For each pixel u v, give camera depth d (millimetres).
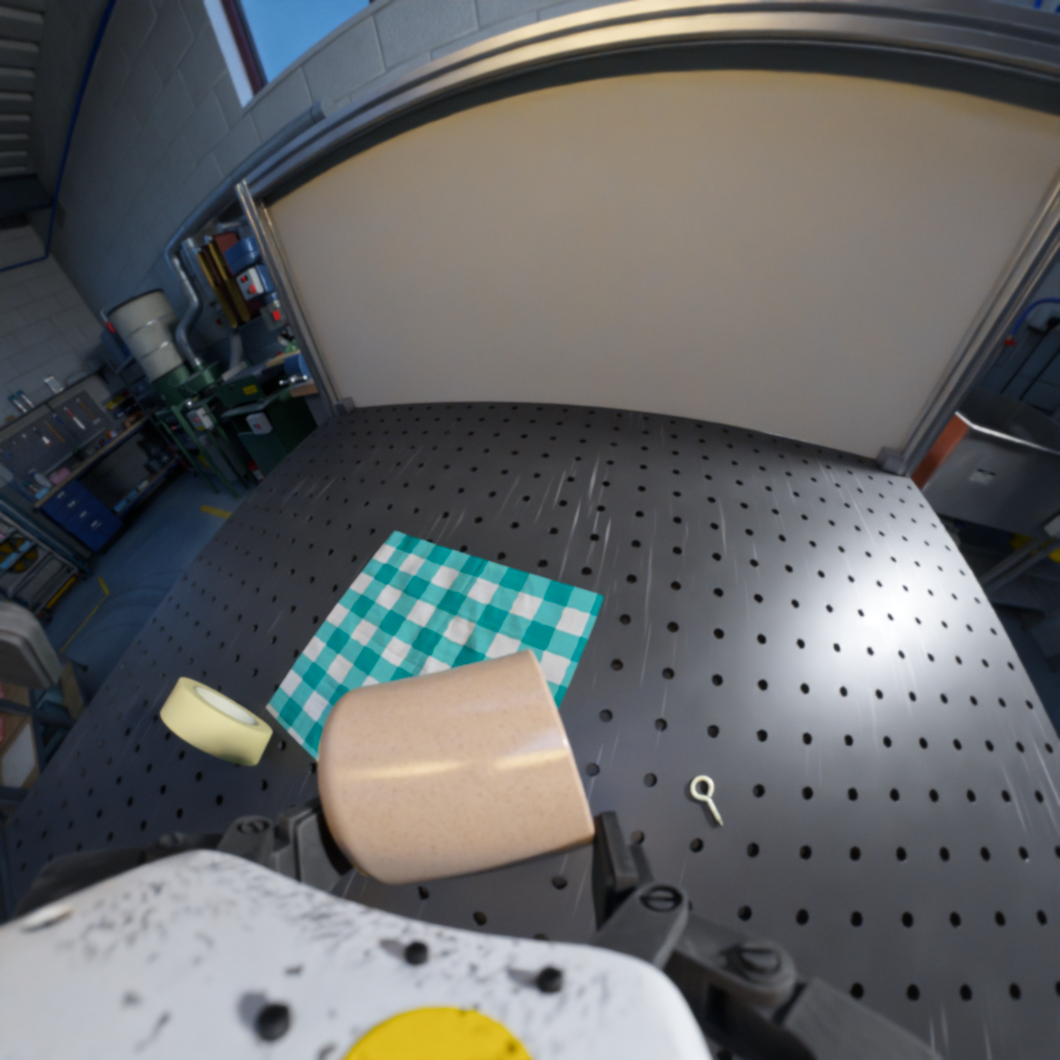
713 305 409
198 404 1633
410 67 542
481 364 626
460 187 361
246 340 1710
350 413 792
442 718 88
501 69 205
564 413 622
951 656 216
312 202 394
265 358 1809
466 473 529
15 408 1338
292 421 1682
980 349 226
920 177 159
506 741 81
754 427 537
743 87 174
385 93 233
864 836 148
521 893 178
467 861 69
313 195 383
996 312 189
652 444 530
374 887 180
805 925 121
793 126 185
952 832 121
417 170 344
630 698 283
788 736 225
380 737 82
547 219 382
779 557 356
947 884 100
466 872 71
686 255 366
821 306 334
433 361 645
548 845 72
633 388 574
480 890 181
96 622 1510
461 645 338
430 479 531
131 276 1360
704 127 223
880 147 159
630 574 373
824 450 488
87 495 1914
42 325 1362
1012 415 593
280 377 1529
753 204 274
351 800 69
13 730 534
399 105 246
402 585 397
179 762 241
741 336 427
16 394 1320
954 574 277
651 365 528
